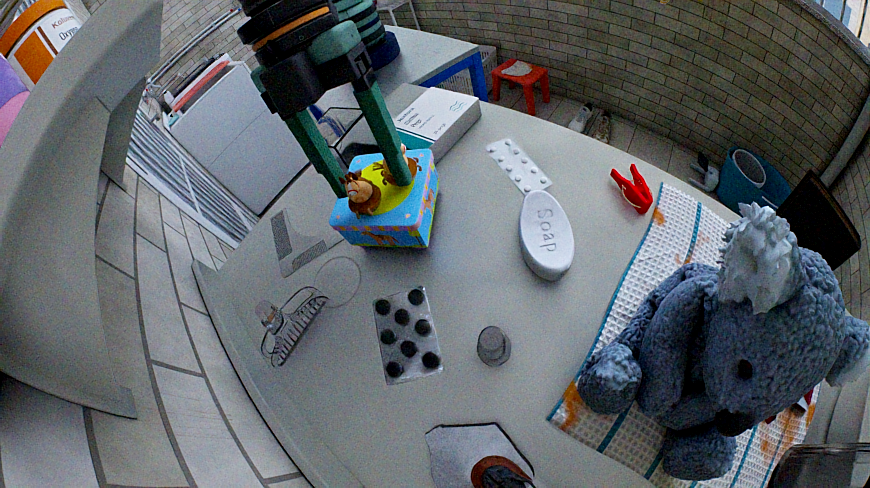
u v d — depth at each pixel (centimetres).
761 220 6.8
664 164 117.6
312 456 20.5
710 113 91.7
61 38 6.0
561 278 26.7
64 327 6.3
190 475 10.1
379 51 59.6
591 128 142.3
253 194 168.8
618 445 16.9
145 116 84.8
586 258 26.8
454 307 28.4
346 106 57.4
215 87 119.3
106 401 8.5
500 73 151.8
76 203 6.2
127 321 16.1
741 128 80.1
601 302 24.2
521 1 124.7
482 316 27.2
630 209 27.7
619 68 117.8
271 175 173.0
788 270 5.1
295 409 26.2
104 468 5.1
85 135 5.6
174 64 162.1
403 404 24.8
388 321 29.5
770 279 5.9
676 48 84.0
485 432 20.7
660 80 103.9
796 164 57.5
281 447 20.4
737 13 45.2
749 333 7.3
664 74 99.6
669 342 15.1
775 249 5.9
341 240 36.7
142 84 27.1
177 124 112.1
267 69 15.7
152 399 12.7
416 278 31.2
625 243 26.2
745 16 42.7
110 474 5.2
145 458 8.3
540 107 160.9
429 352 26.3
